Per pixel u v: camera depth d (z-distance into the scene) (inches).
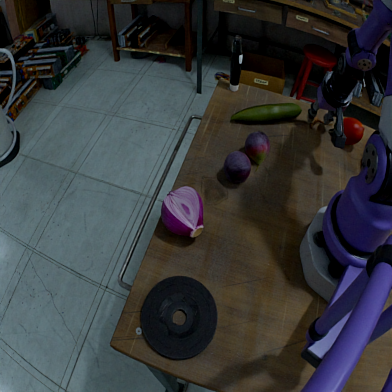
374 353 14.54
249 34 91.52
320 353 11.90
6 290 50.20
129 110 79.65
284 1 53.84
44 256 55.08
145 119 77.31
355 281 8.38
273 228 19.91
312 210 20.70
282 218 20.35
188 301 16.87
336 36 55.72
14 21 117.19
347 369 4.21
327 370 4.26
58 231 58.45
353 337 4.61
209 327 15.90
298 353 15.20
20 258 54.50
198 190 21.67
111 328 47.90
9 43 122.12
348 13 52.14
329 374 4.17
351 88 18.25
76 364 43.76
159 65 92.93
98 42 106.18
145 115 78.24
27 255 55.00
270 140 24.62
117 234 58.32
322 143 24.64
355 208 13.14
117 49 91.58
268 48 92.71
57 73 85.21
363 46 13.72
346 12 52.20
